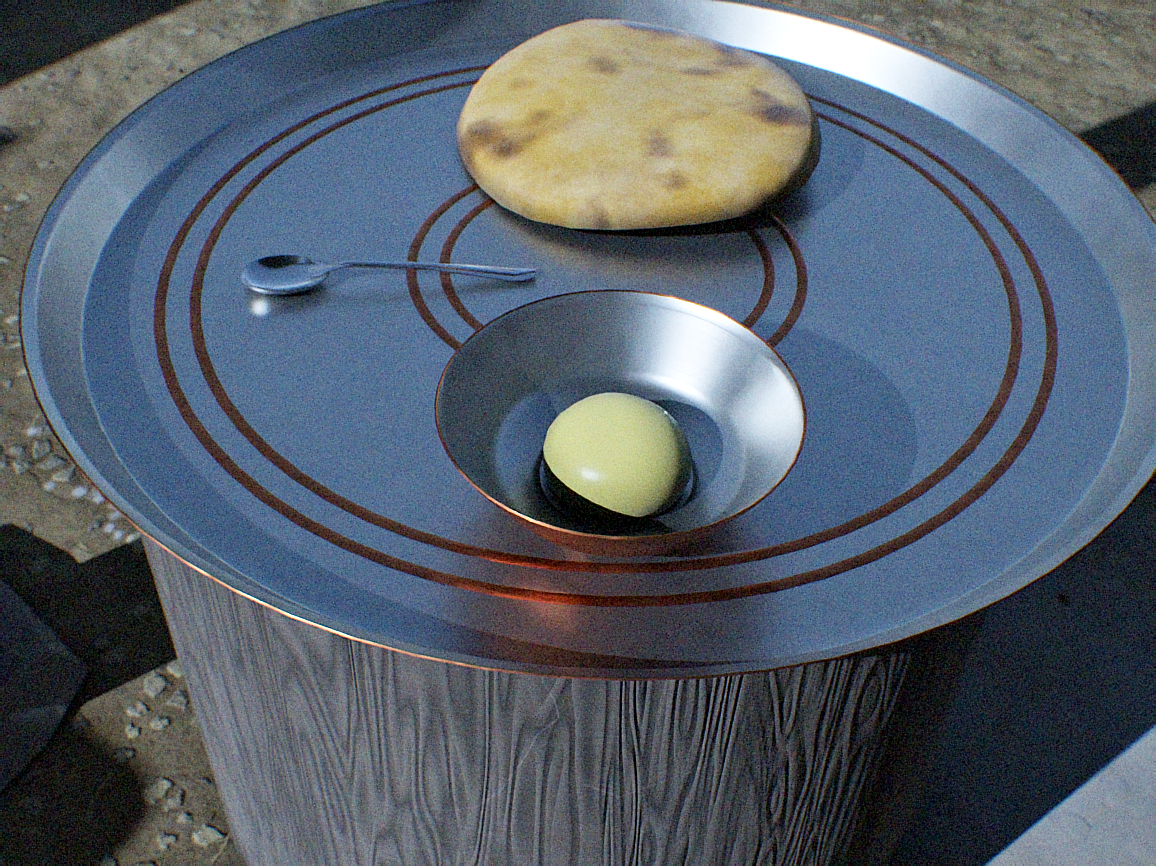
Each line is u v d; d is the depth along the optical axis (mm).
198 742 713
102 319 448
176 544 346
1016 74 1333
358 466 398
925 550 378
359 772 440
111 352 435
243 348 439
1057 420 422
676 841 442
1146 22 1434
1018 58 1360
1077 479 402
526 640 349
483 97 541
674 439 374
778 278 477
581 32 576
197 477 392
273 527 378
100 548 816
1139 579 820
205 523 378
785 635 353
